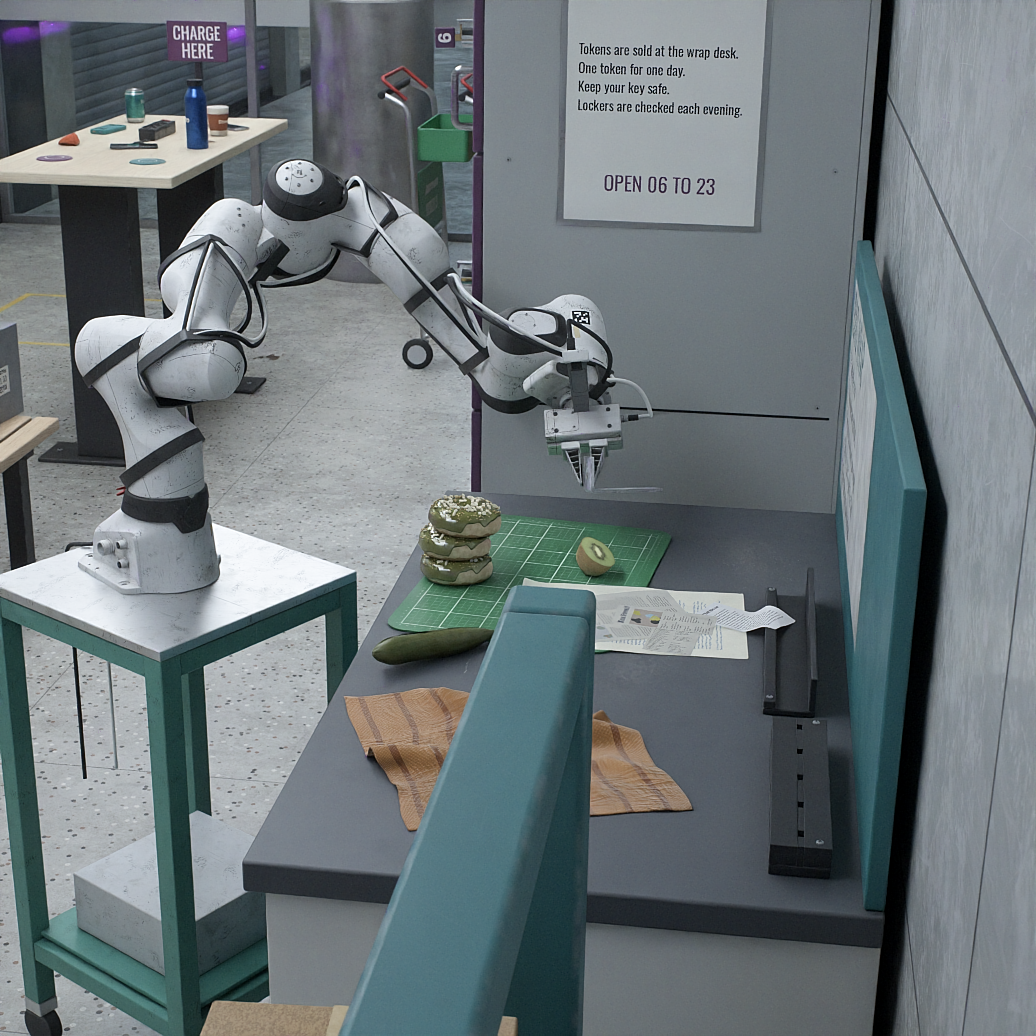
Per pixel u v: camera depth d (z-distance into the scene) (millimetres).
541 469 2969
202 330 2455
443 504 2378
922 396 1826
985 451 1307
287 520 5217
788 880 1710
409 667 2153
